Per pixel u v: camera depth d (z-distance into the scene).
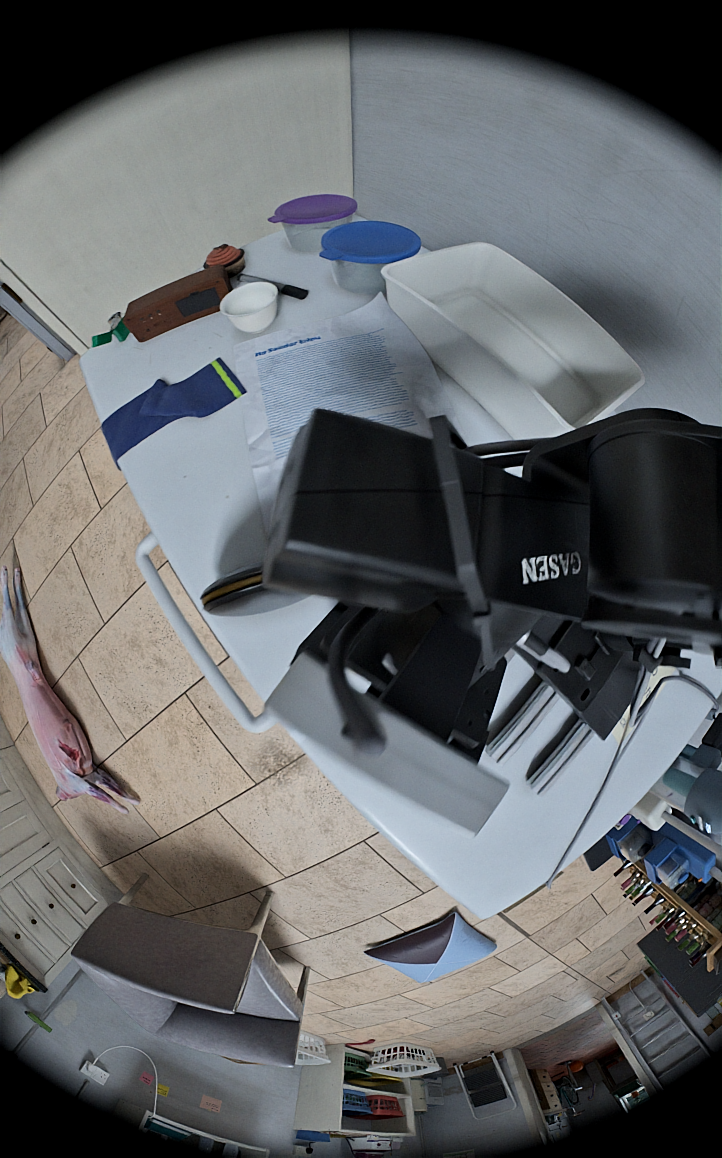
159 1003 0.548
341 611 0.247
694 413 0.293
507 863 0.350
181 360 0.372
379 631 0.215
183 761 1.193
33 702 1.023
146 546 0.387
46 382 1.261
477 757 0.204
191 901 1.165
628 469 0.076
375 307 0.350
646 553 0.071
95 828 1.177
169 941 0.725
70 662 1.206
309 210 0.299
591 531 0.097
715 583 0.059
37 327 0.871
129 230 0.243
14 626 1.065
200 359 0.372
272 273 0.378
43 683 1.111
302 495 0.097
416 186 0.303
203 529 0.364
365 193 0.381
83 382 1.254
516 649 0.329
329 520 0.100
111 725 1.197
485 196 0.253
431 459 0.109
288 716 0.122
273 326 0.373
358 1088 0.628
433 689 0.139
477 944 1.069
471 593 0.113
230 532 0.364
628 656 0.328
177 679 1.204
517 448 0.142
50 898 0.725
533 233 0.271
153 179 0.167
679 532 0.064
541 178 0.162
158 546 1.220
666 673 0.357
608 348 0.286
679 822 0.598
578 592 0.131
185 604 1.213
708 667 0.357
